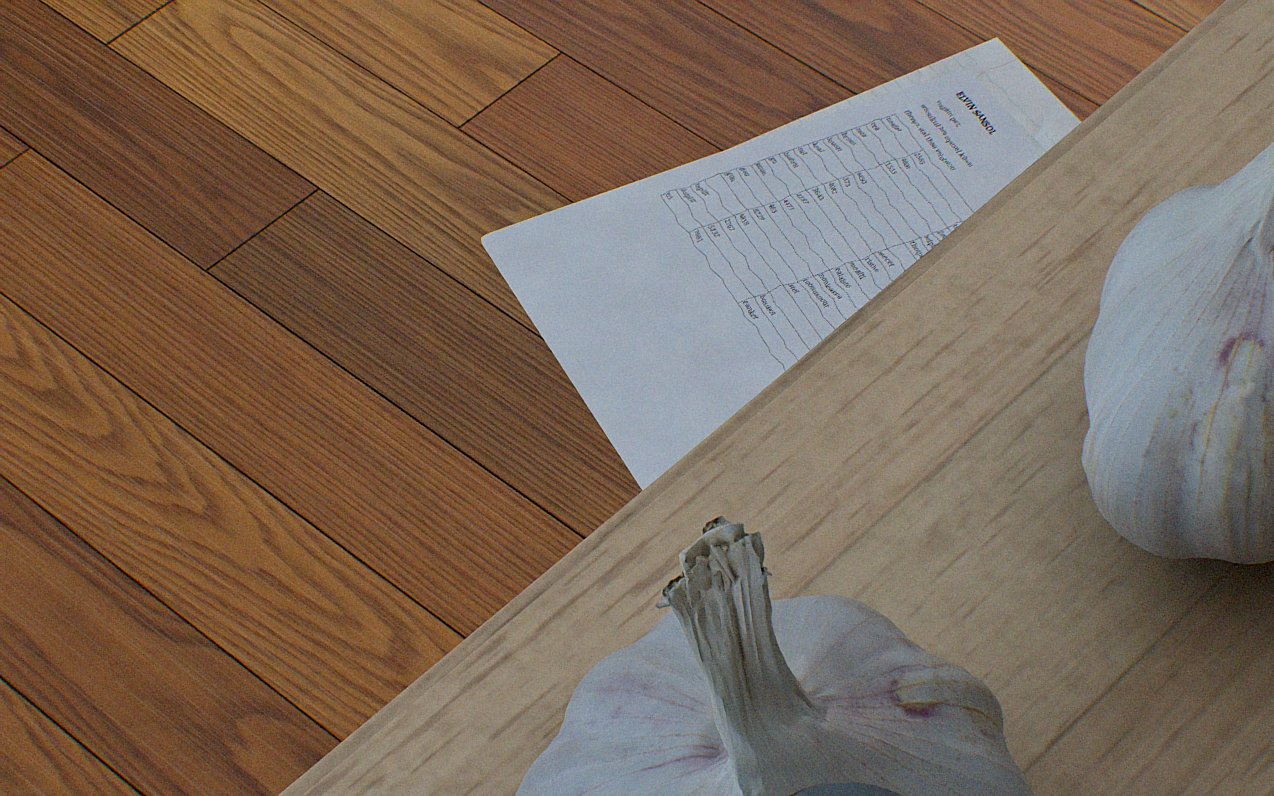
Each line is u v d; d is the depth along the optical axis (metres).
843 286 1.749
